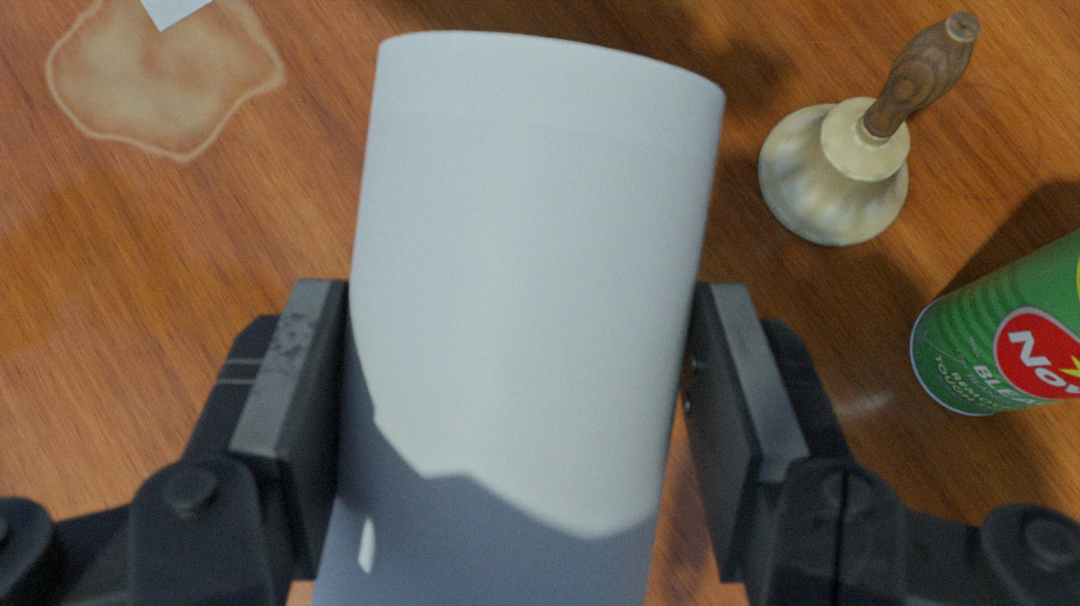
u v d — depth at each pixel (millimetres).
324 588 117
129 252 471
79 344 461
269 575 80
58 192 479
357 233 118
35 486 446
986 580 81
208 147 483
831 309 456
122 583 82
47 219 476
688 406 124
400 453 107
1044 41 485
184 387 455
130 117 487
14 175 482
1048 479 435
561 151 100
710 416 111
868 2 492
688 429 126
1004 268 377
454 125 102
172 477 85
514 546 105
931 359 426
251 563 78
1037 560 79
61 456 449
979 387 396
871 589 77
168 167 481
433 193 104
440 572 105
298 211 474
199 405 453
